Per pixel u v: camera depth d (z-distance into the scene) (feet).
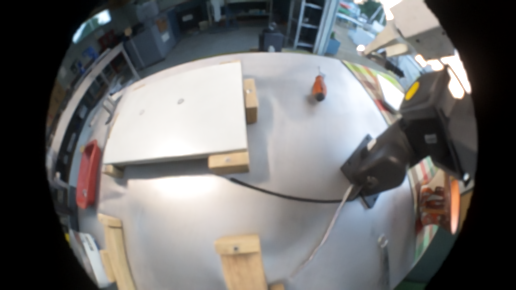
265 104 0.667
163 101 0.530
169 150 0.415
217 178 0.492
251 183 0.489
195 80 0.596
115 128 0.458
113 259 0.171
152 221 0.381
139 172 0.473
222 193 0.467
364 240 0.365
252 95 0.548
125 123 0.472
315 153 0.551
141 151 0.406
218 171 0.447
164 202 0.428
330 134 0.599
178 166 0.504
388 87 0.838
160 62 5.715
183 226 0.395
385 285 0.182
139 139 0.431
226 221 0.421
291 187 0.485
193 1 6.874
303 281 0.307
